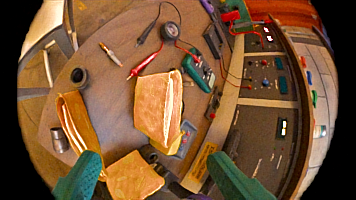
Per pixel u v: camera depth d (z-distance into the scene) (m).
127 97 0.228
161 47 0.281
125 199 0.096
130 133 0.232
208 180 0.322
